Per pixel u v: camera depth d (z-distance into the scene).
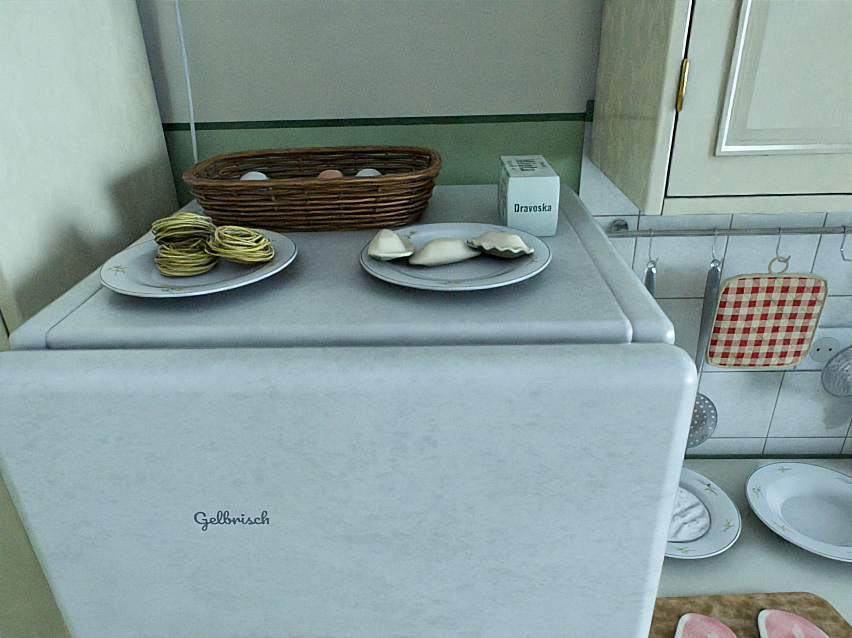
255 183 0.703
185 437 0.486
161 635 0.594
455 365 0.462
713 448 1.207
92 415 0.479
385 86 0.932
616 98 0.803
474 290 0.574
